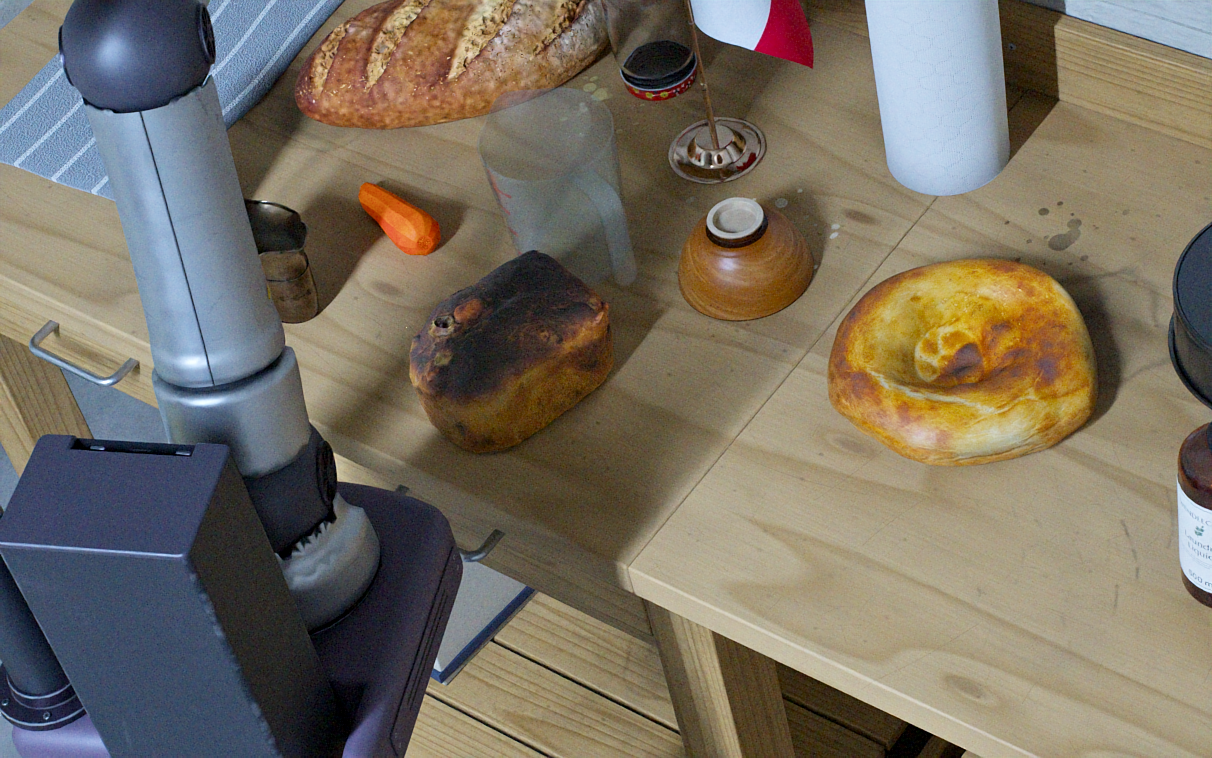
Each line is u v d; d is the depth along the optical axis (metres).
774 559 2.171
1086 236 2.352
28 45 2.788
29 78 2.751
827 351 2.313
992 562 2.132
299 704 1.910
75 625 1.808
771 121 2.519
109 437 3.632
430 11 2.581
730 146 2.482
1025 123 2.459
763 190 2.459
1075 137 2.436
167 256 1.847
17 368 2.874
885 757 3.081
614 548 2.207
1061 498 2.163
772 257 2.334
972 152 2.381
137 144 1.803
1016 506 2.165
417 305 2.435
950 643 2.087
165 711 1.867
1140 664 2.044
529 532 2.253
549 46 2.556
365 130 2.608
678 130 2.532
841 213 2.422
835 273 2.373
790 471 2.230
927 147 2.374
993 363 2.244
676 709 2.420
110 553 1.732
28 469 1.791
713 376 2.316
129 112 1.797
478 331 2.266
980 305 2.280
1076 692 2.037
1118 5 2.374
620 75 2.599
